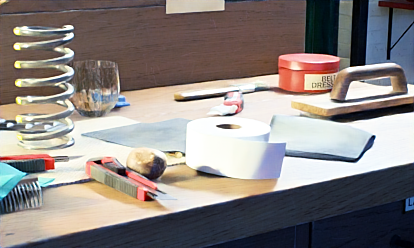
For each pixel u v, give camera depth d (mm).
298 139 1386
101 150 1326
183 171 1240
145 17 1774
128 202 1105
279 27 1973
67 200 1110
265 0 1939
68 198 1117
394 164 1289
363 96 1627
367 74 1608
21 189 1150
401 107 1649
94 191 1146
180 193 1143
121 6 1740
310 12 5337
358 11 5138
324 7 5287
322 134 1383
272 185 1182
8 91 1636
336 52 5311
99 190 1151
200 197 1128
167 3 1796
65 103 1365
